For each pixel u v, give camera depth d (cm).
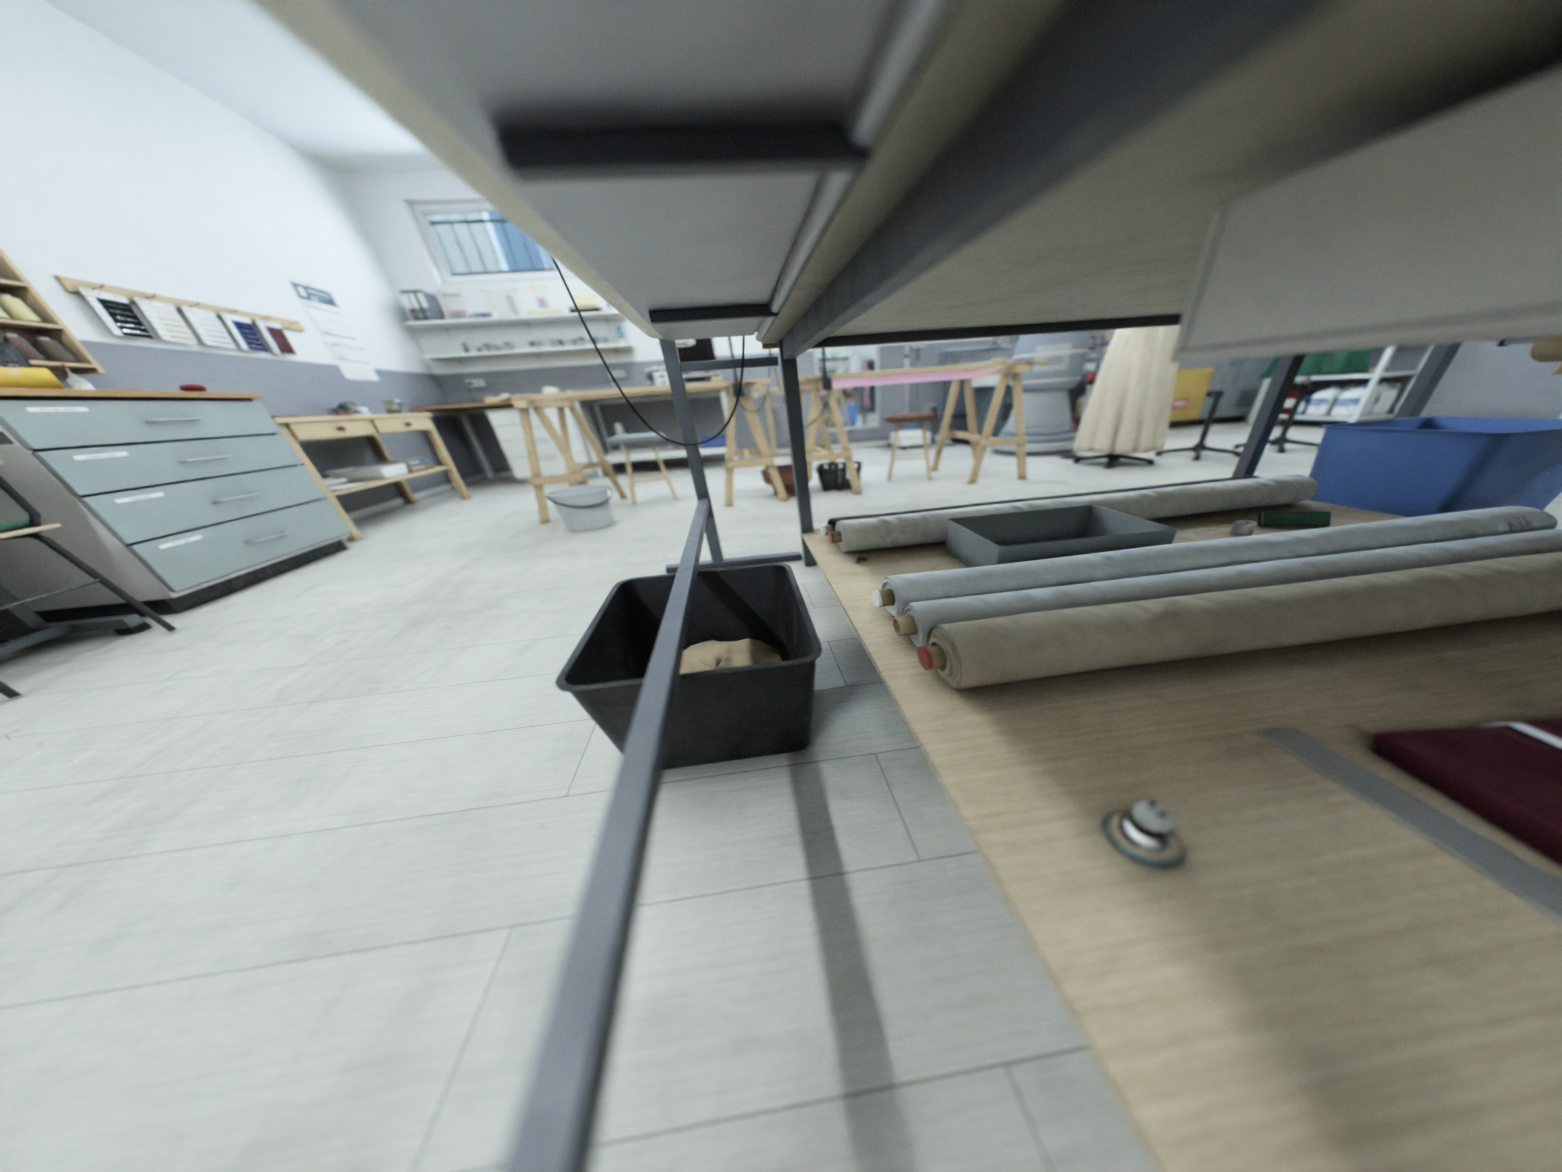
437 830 65.0
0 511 131.6
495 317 362.6
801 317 86.9
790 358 119.8
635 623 94.4
